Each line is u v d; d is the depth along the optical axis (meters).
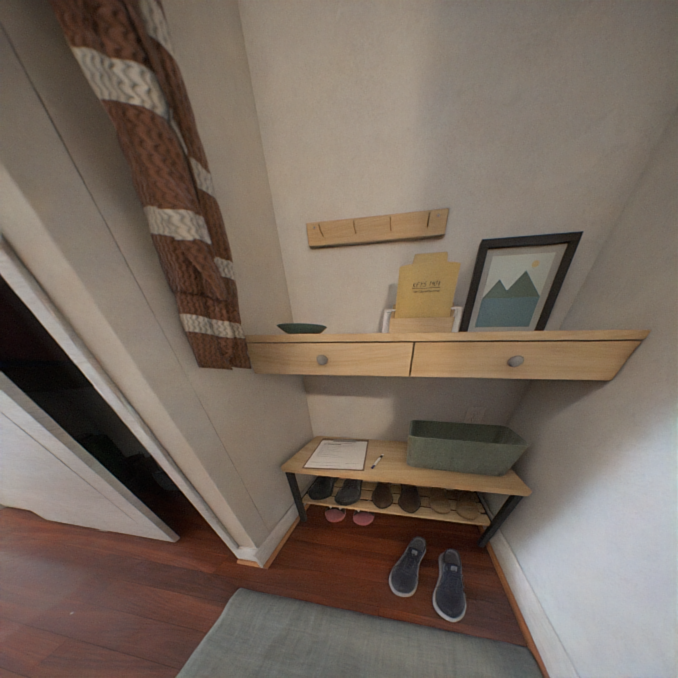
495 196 0.518
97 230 0.282
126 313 0.321
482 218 0.544
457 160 0.495
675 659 0.314
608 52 0.392
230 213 0.469
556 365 0.464
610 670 0.395
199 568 0.774
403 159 0.508
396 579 0.702
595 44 0.390
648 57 0.389
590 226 0.522
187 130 0.291
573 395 0.566
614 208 0.499
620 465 0.426
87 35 0.199
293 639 0.575
